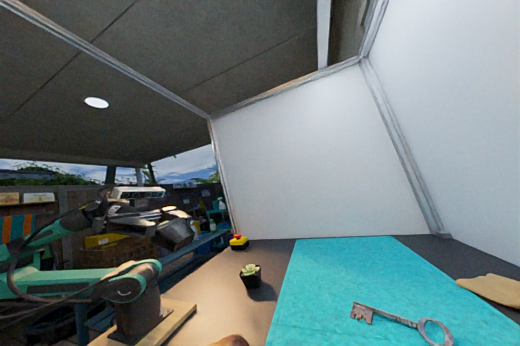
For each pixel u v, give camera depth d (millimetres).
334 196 722
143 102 1529
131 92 1375
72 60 1022
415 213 613
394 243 554
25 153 2086
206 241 1617
